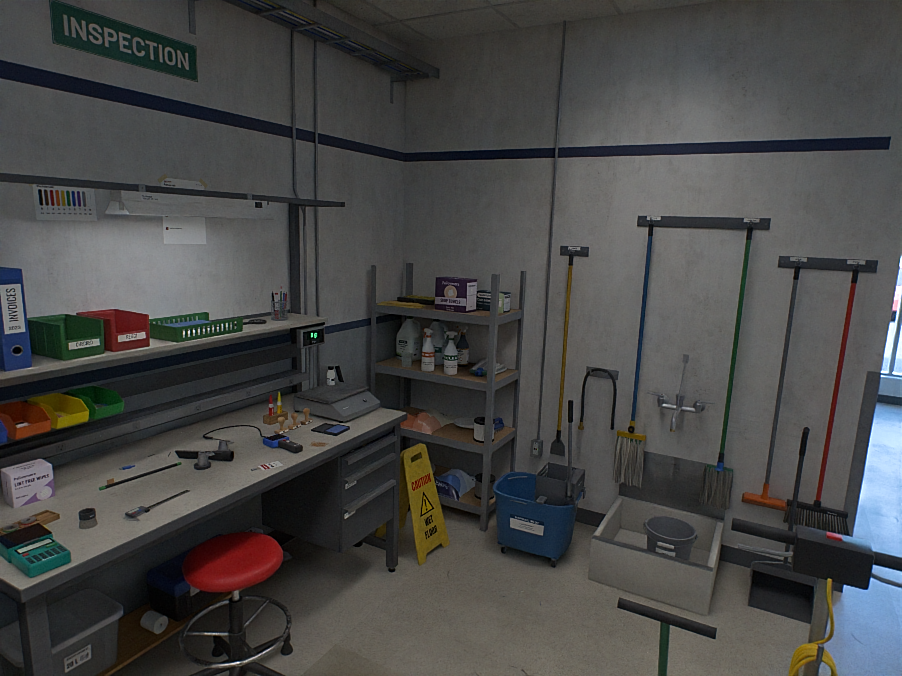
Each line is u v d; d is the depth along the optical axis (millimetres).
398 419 2987
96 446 2393
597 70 3355
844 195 2887
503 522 3331
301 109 3157
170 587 2478
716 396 3311
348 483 2693
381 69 3711
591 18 3329
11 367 1852
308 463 2421
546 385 3797
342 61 3391
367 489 2878
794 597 3086
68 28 2114
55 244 2166
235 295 2920
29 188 2070
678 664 2582
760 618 2915
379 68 3693
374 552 3387
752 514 3313
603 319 3554
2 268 1890
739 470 3311
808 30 2857
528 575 3214
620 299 3487
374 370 3891
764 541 3304
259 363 3015
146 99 2402
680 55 3141
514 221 3733
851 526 3085
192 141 2609
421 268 4116
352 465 2747
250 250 2969
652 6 3127
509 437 3841
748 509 3319
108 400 2241
